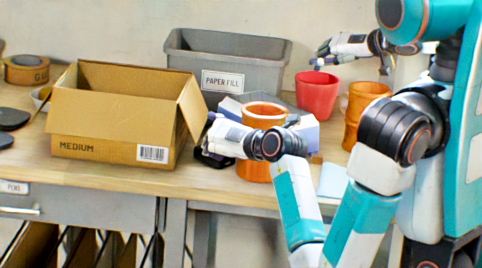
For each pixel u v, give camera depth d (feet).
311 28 9.896
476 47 6.482
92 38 10.113
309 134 8.593
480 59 6.564
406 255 10.375
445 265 7.140
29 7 10.073
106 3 9.995
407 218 7.042
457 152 6.744
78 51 10.166
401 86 9.992
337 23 9.860
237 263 10.712
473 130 6.807
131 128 7.966
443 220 7.044
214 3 9.903
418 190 6.949
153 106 8.006
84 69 8.707
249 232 10.595
